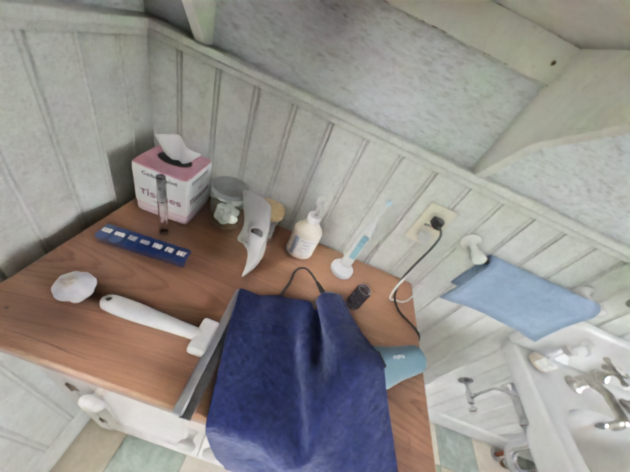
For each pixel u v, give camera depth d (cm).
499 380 96.6
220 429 34.6
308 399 37.7
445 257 66.2
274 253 61.5
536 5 31.0
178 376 37.2
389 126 50.3
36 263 41.0
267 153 58.2
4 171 35.6
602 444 75.4
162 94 54.7
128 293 42.8
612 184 48.5
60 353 34.2
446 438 129.5
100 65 42.2
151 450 89.3
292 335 47.5
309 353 43.2
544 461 62.9
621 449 74.1
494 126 46.6
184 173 51.4
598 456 74.9
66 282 36.4
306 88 49.2
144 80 51.9
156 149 53.7
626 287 60.5
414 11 38.3
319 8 41.5
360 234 56.6
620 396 77.0
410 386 49.5
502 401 105.8
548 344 73.4
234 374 39.1
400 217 61.4
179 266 49.8
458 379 101.3
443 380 105.1
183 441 53.7
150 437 79.2
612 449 75.0
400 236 64.8
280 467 35.9
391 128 50.5
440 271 69.2
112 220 51.7
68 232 49.8
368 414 37.4
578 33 32.9
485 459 129.0
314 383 39.0
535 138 38.4
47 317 36.5
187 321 43.1
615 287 61.1
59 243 48.9
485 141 48.4
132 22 42.4
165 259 49.8
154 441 83.4
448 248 64.0
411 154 50.9
